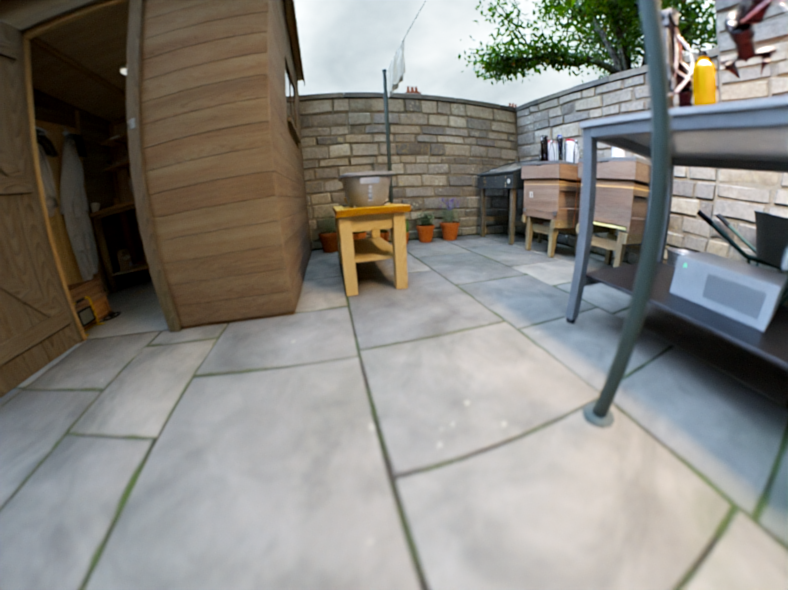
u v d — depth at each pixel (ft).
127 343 3.410
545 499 1.320
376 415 2.274
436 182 10.163
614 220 4.802
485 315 4.001
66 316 2.917
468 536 1.191
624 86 4.947
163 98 2.686
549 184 6.596
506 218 10.831
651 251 1.319
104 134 5.671
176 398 2.331
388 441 1.970
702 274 1.968
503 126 9.961
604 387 1.782
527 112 9.178
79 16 1.610
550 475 1.482
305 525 1.289
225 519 1.237
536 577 0.870
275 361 3.096
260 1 2.533
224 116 3.089
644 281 1.399
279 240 3.927
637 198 4.381
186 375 2.741
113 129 5.994
